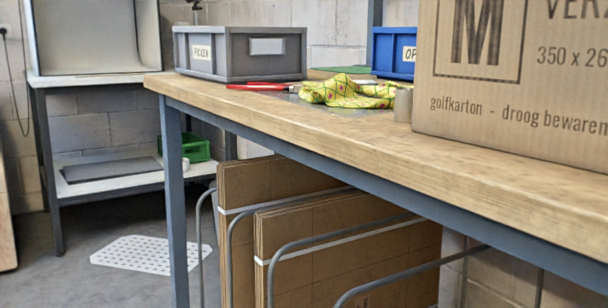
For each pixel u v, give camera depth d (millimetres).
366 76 1210
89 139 2834
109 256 2204
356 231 1122
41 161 2673
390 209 1167
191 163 2654
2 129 2593
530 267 1211
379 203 1144
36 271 2075
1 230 1987
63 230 2497
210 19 2779
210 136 3010
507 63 443
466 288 1395
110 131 2893
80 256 2213
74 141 2793
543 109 421
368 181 552
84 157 2789
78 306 1815
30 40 2372
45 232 2472
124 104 2899
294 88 881
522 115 438
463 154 450
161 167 2560
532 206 342
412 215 1107
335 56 1795
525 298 1234
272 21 2169
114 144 2914
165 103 1203
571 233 320
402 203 508
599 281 344
